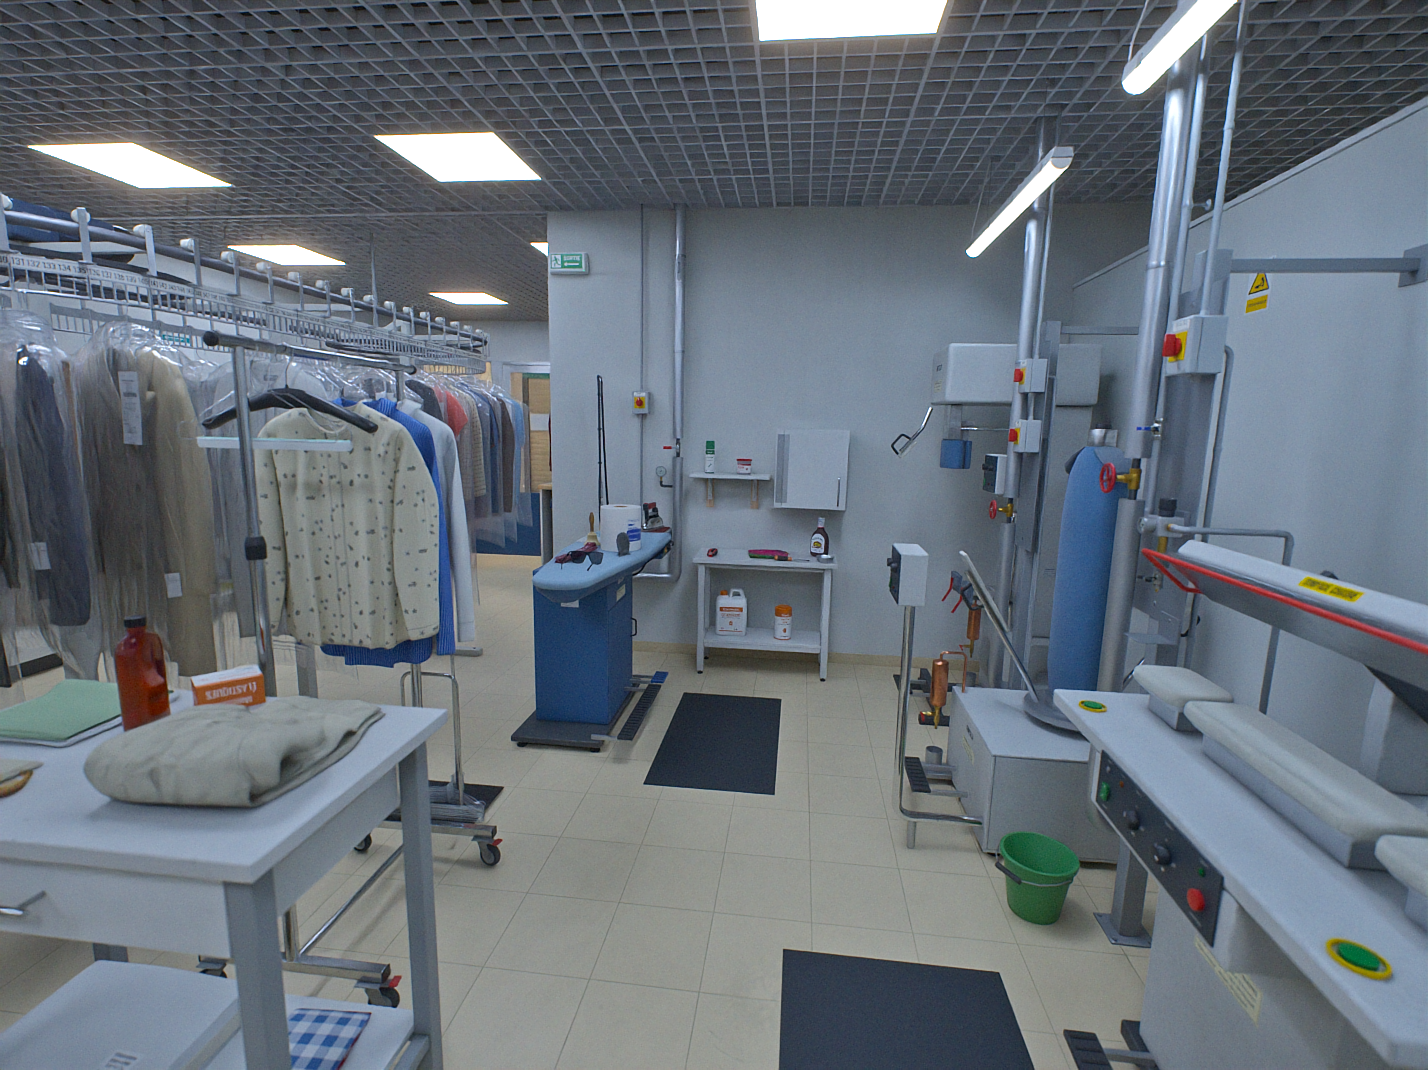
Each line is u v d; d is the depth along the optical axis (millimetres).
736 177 3542
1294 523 2050
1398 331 1717
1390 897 984
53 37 2312
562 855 2333
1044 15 2080
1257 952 1030
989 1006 1745
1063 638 2451
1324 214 1980
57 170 3587
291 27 2228
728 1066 1575
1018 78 2447
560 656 3192
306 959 1693
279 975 979
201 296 2169
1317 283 1996
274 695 1583
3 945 1886
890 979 1825
